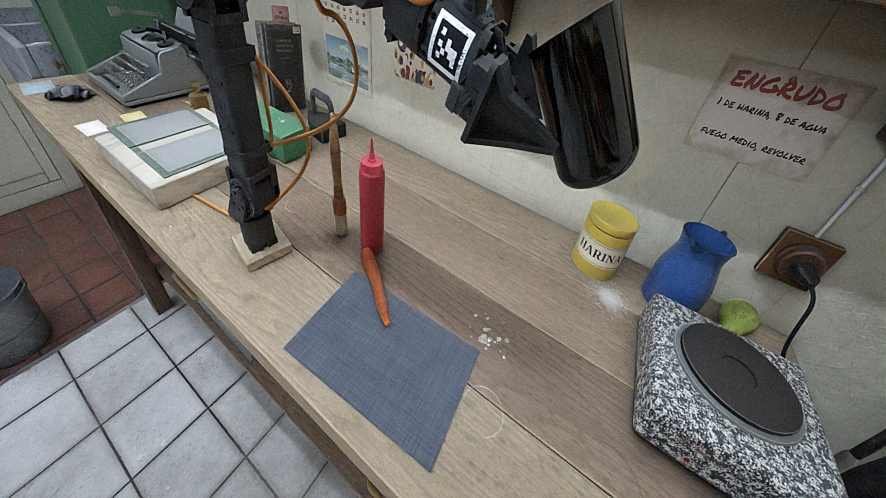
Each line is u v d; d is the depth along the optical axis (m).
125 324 1.536
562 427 0.470
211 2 0.388
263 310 0.548
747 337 0.641
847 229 0.550
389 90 0.995
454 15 0.273
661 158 0.662
